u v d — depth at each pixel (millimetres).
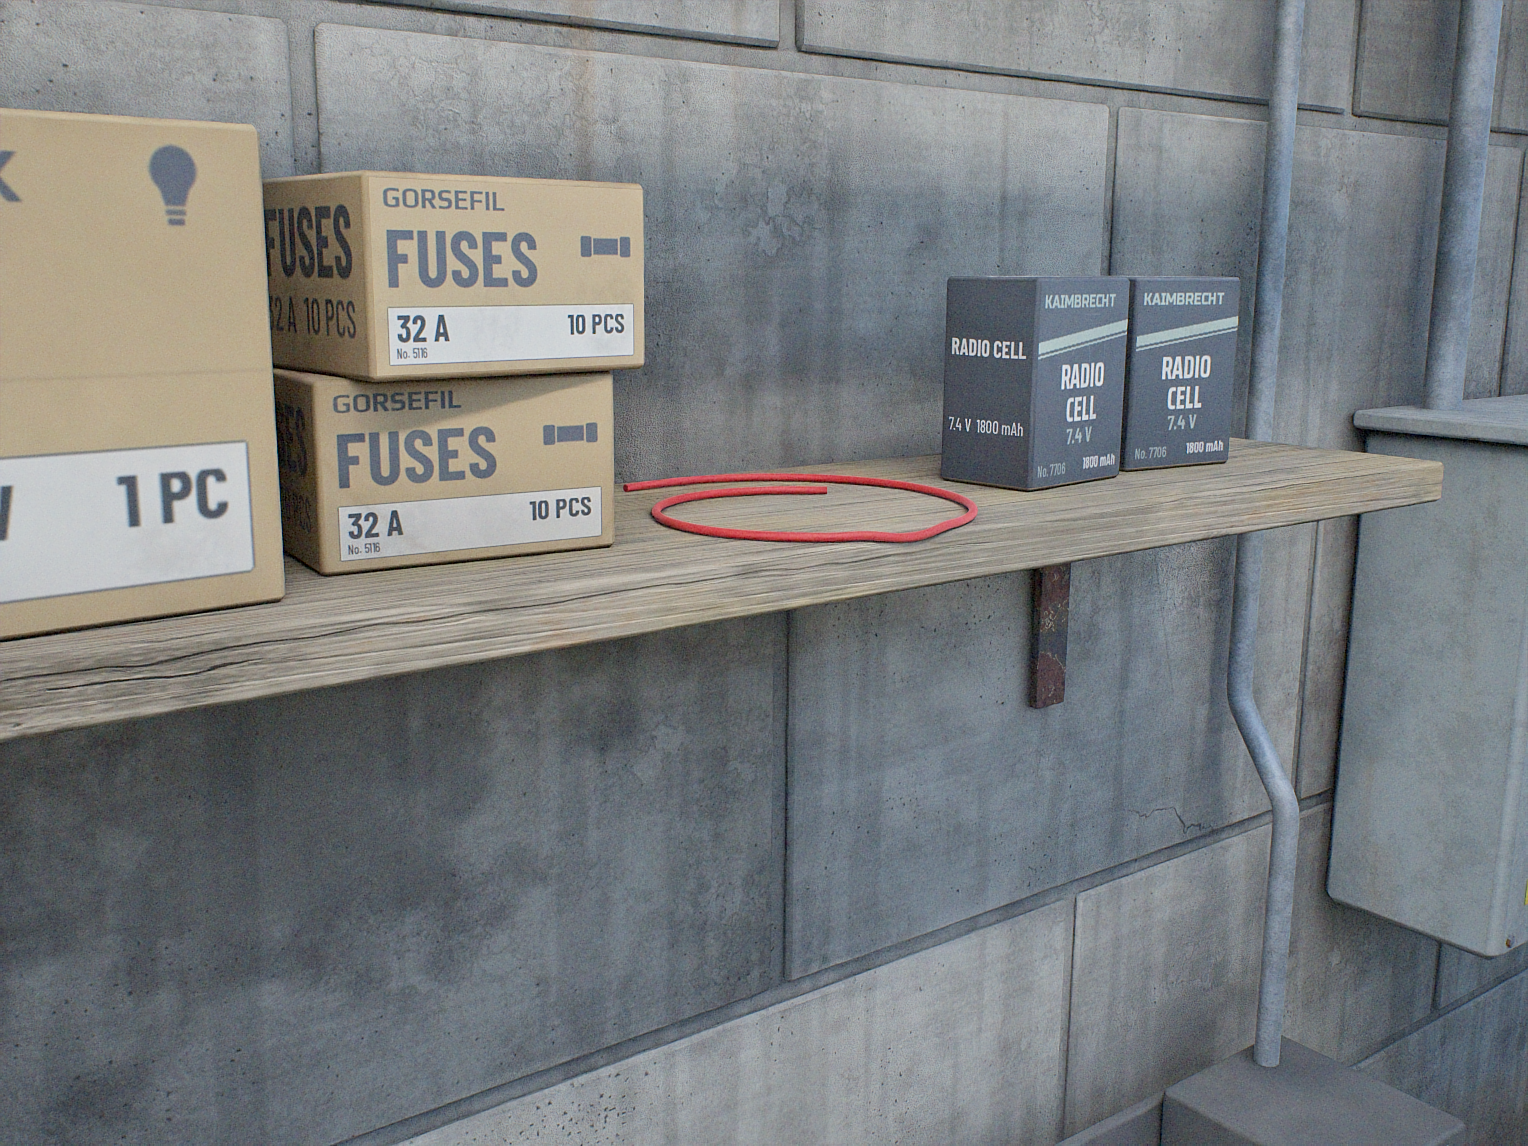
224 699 386
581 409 484
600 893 679
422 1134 646
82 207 366
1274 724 991
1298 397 947
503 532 477
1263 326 873
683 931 712
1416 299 1012
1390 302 993
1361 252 963
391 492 455
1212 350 705
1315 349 950
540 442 478
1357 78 932
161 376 385
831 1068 789
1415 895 995
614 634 456
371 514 453
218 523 401
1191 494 627
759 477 652
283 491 477
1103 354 649
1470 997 1245
